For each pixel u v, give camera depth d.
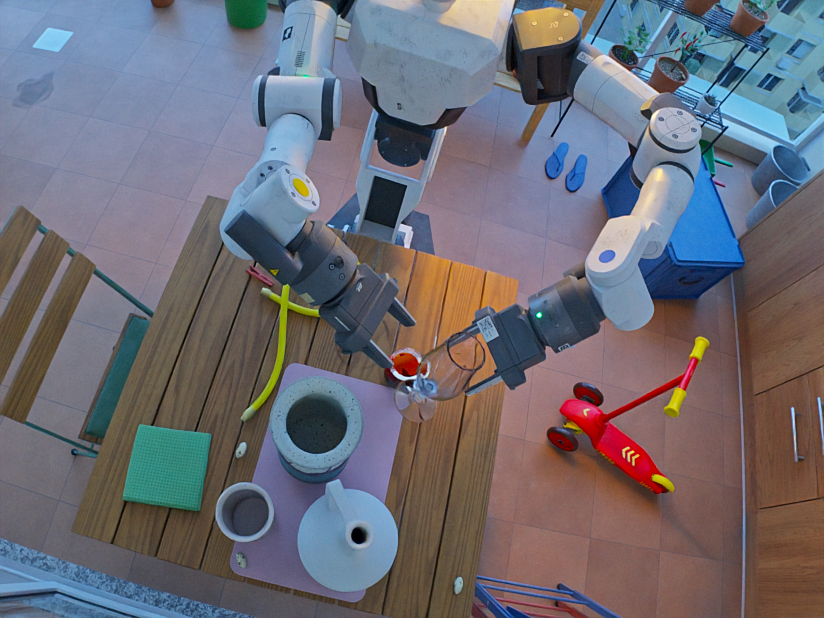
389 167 2.334
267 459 1.052
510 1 0.881
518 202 2.393
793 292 1.955
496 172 2.439
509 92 2.681
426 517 1.069
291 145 0.713
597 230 2.420
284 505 1.023
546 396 2.043
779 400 1.898
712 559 1.902
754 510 1.945
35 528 1.523
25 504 1.543
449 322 1.252
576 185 2.487
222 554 0.968
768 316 2.073
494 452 1.149
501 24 0.860
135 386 1.058
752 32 2.061
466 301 1.282
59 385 1.712
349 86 2.489
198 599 1.548
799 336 1.872
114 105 2.207
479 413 1.178
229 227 0.586
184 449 1.019
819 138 2.631
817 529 1.560
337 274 0.664
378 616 1.630
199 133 2.226
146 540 0.949
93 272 1.263
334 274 0.662
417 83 0.927
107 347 1.798
